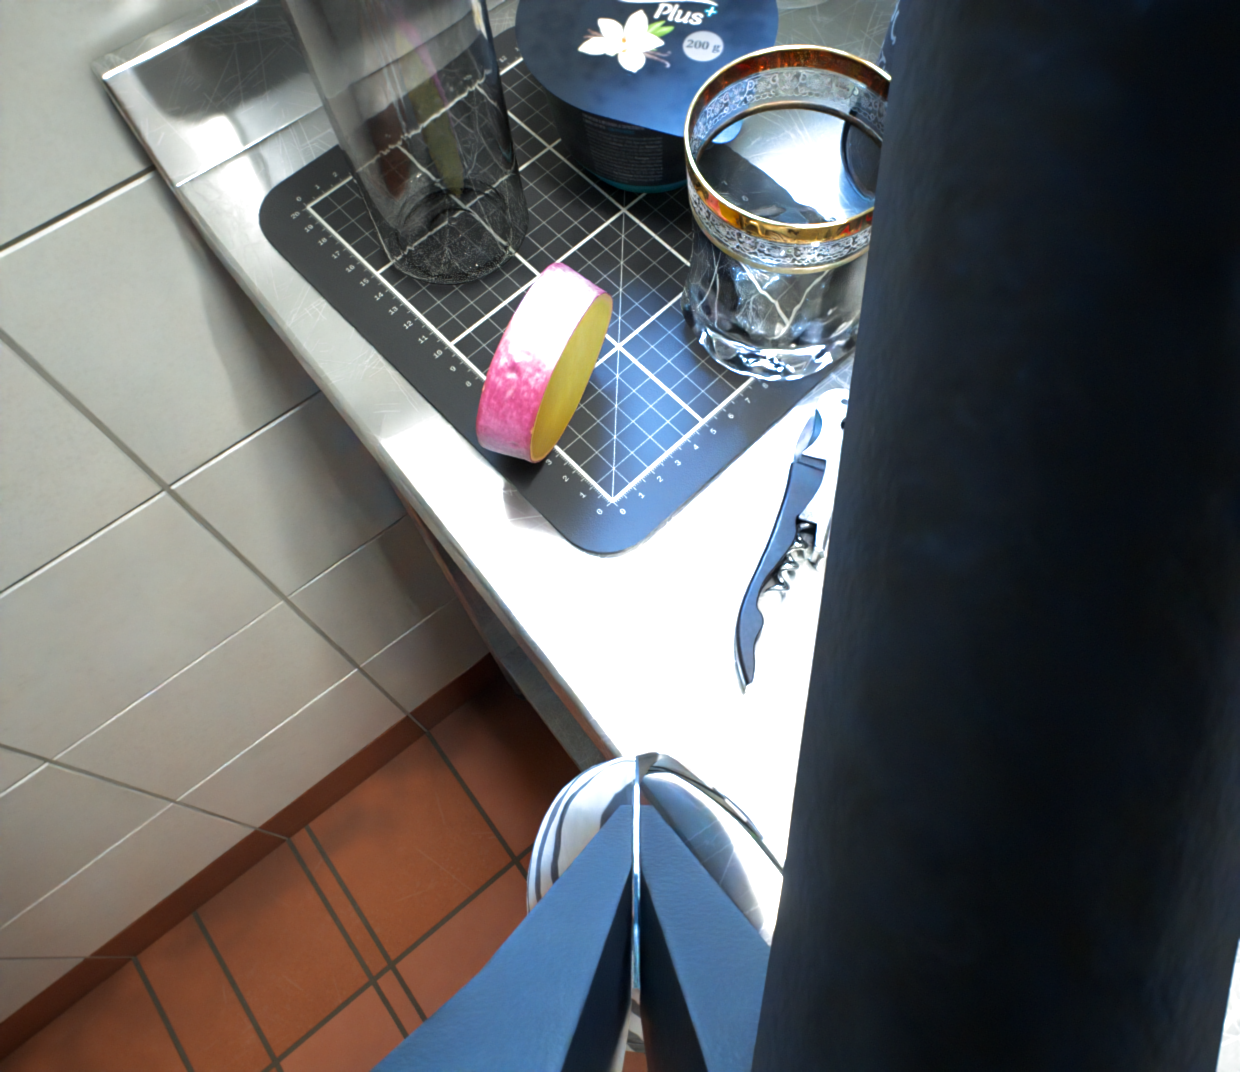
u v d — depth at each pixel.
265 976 1.141
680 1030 0.083
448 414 0.397
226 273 0.525
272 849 1.191
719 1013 0.079
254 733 0.936
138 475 0.590
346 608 0.875
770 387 0.398
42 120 0.411
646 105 0.381
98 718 0.748
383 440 0.396
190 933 1.162
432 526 0.398
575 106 0.382
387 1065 0.072
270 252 0.436
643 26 0.398
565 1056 0.073
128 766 0.829
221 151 0.453
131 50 0.403
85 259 0.467
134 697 0.759
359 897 1.173
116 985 1.143
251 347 0.574
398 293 0.422
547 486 0.382
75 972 1.072
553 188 0.444
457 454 0.393
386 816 1.210
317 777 1.118
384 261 0.429
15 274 0.451
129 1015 1.130
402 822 1.206
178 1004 1.133
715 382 0.400
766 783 0.337
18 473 0.532
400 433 0.397
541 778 1.223
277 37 0.431
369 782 1.227
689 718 0.347
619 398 0.398
